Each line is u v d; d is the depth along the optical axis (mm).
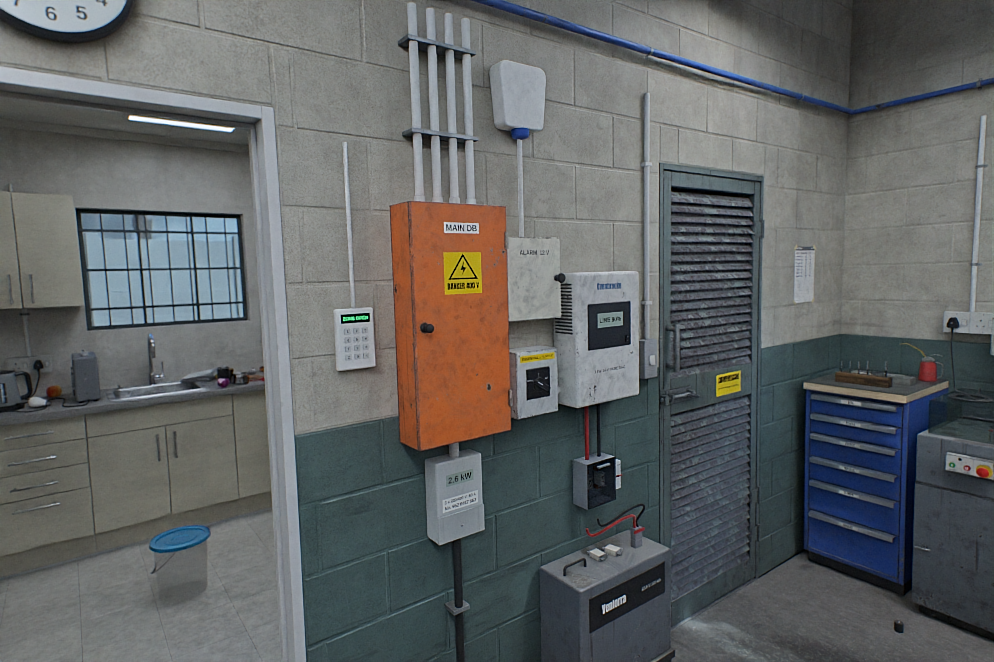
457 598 1839
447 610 1883
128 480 3523
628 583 2064
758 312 2894
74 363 3426
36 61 1198
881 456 2844
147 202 3976
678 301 2545
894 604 2785
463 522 1803
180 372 4153
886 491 2840
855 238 3339
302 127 1516
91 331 3835
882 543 2873
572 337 1994
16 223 3353
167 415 3623
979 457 2474
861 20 3241
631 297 2133
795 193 3032
